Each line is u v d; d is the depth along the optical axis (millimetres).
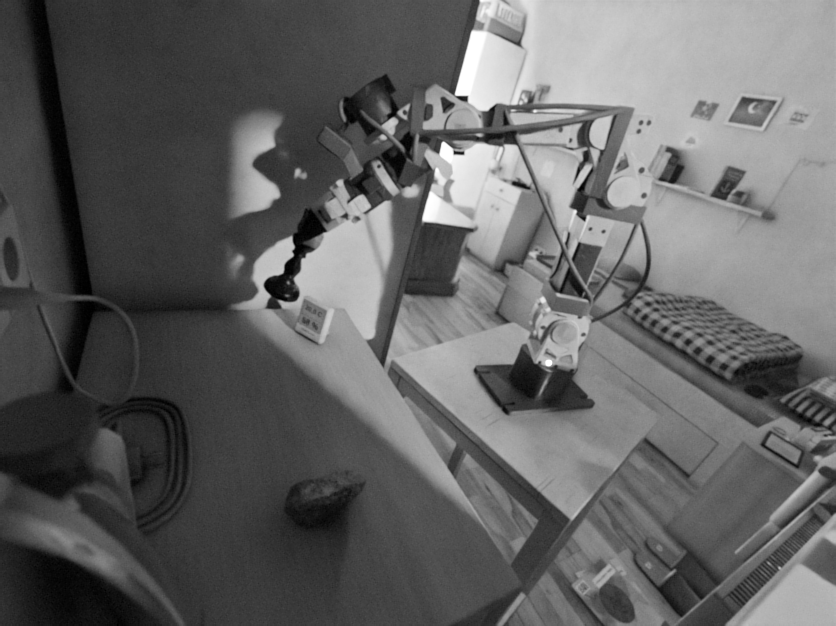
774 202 2363
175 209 617
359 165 552
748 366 1811
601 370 2292
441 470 530
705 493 1481
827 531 470
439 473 525
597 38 3287
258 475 453
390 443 548
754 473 1351
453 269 3034
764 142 2392
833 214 2154
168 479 415
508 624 1144
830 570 416
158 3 489
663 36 2852
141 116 539
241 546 383
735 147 2515
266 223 693
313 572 380
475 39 3775
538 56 3815
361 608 365
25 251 387
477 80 3841
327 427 542
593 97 3340
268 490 440
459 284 3382
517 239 3859
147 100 533
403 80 671
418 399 682
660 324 2022
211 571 358
